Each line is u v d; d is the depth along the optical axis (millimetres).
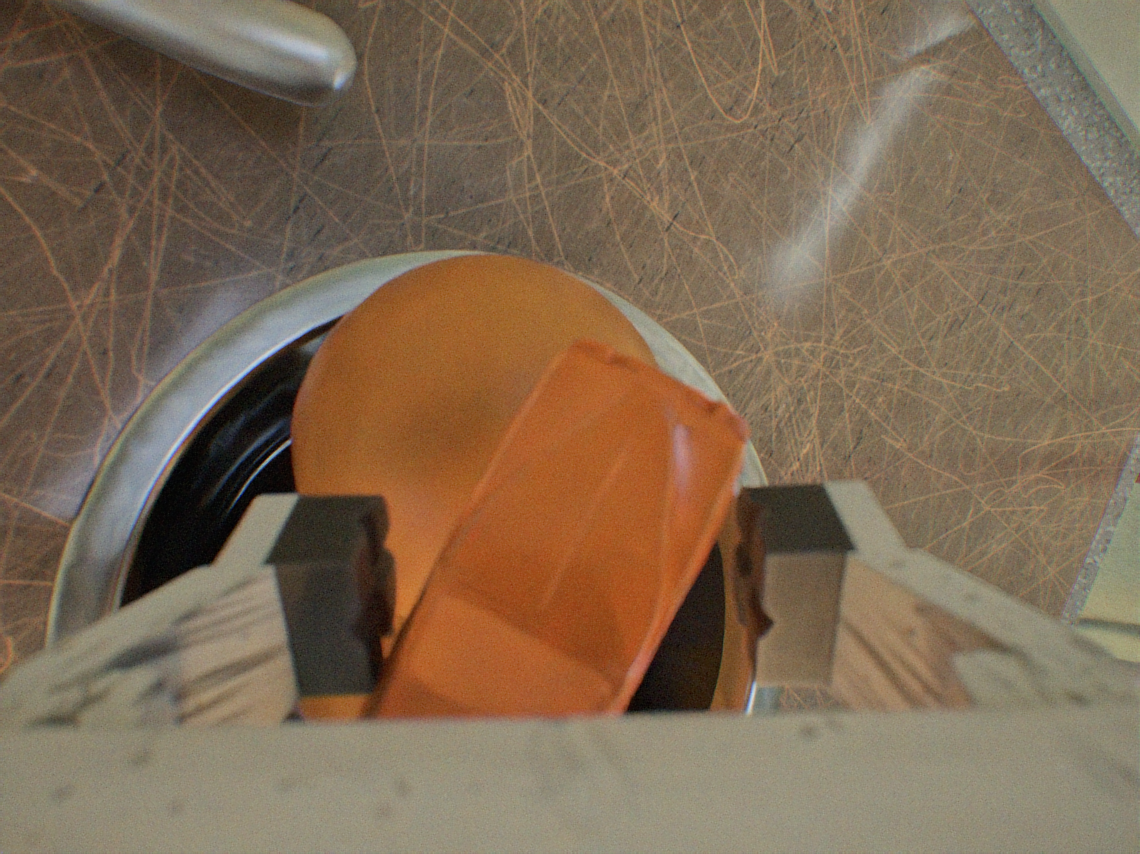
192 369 171
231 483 220
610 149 290
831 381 329
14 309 213
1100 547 401
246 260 237
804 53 330
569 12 285
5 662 209
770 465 315
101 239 222
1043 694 71
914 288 351
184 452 170
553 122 281
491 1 273
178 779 55
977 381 365
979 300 368
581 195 284
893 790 53
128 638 80
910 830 50
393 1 258
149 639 80
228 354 173
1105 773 53
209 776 55
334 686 99
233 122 237
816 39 333
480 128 269
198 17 201
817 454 325
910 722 59
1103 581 780
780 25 325
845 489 103
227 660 88
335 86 216
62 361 217
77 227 219
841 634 95
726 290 309
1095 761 54
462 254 197
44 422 214
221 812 52
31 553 212
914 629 85
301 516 100
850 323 335
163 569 187
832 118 335
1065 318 393
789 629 96
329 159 248
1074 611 391
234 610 88
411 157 259
